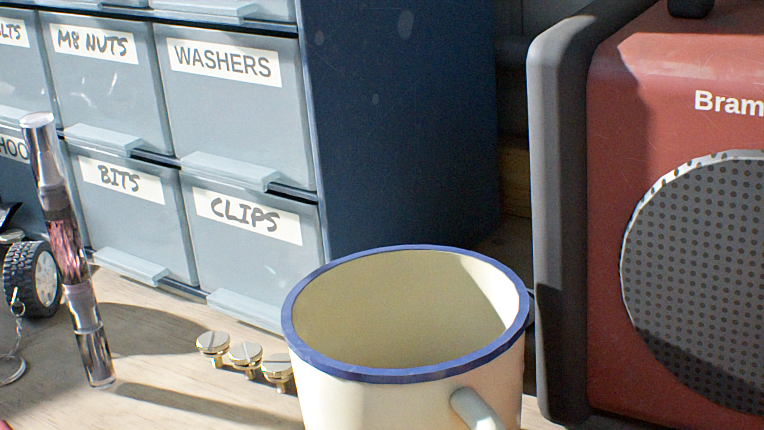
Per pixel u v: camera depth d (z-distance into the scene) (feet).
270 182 1.442
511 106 1.849
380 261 1.223
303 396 1.083
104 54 1.564
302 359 1.026
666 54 1.011
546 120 1.071
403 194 1.538
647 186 1.055
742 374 1.071
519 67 1.728
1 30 1.739
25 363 1.527
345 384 0.999
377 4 1.380
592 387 1.216
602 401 1.219
